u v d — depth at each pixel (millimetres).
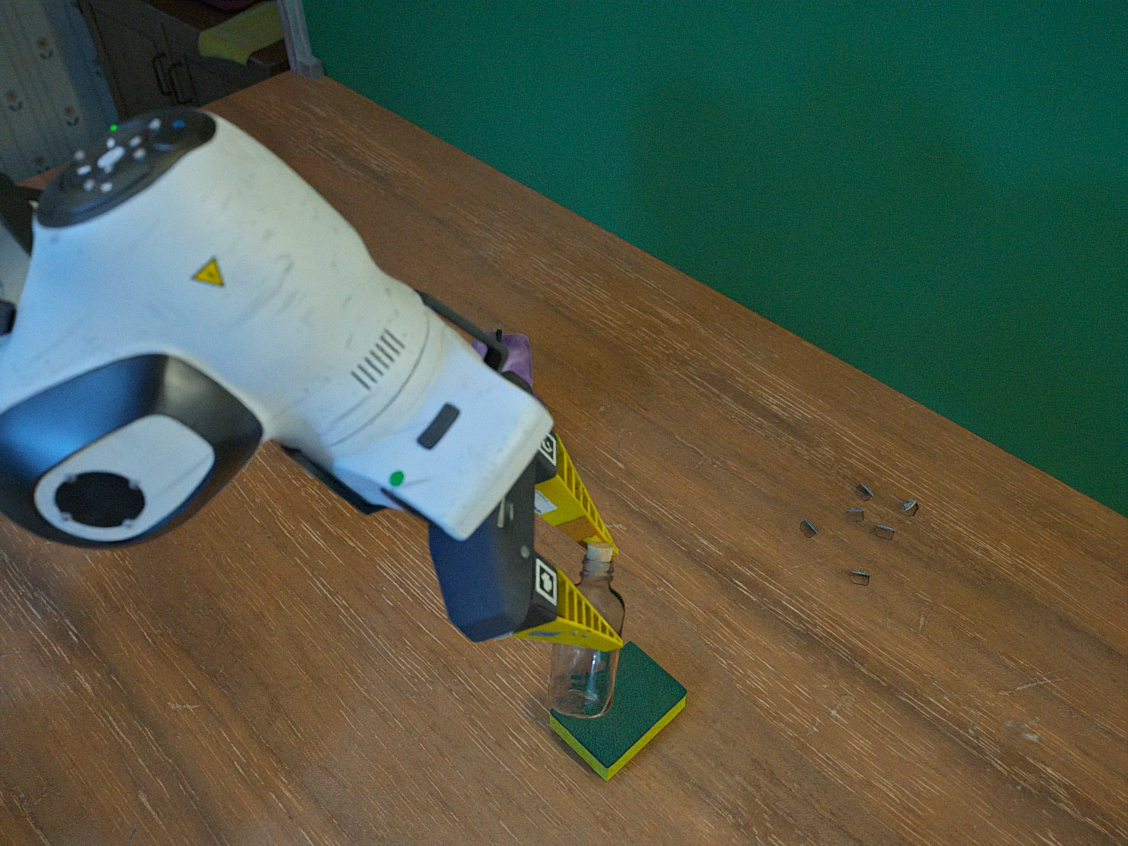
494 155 1507
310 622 975
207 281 361
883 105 1004
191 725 902
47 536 408
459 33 1416
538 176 1458
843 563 1017
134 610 986
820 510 1064
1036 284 987
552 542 1038
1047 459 1086
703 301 1303
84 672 940
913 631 962
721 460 1114
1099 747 879
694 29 1121
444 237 1404
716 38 1106
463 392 422
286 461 1119
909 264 1081
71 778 869
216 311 368
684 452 1123
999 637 956
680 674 932
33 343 374
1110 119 858
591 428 1149
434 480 408
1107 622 966
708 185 1229
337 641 960
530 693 921
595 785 860
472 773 869
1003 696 914
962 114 950
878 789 856
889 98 995
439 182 1499
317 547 1037
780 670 934
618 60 1227
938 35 926
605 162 1340
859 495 1077
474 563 474
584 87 1294
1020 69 890
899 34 953
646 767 871
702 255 1301
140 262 353
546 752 881
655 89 1209
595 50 1245
